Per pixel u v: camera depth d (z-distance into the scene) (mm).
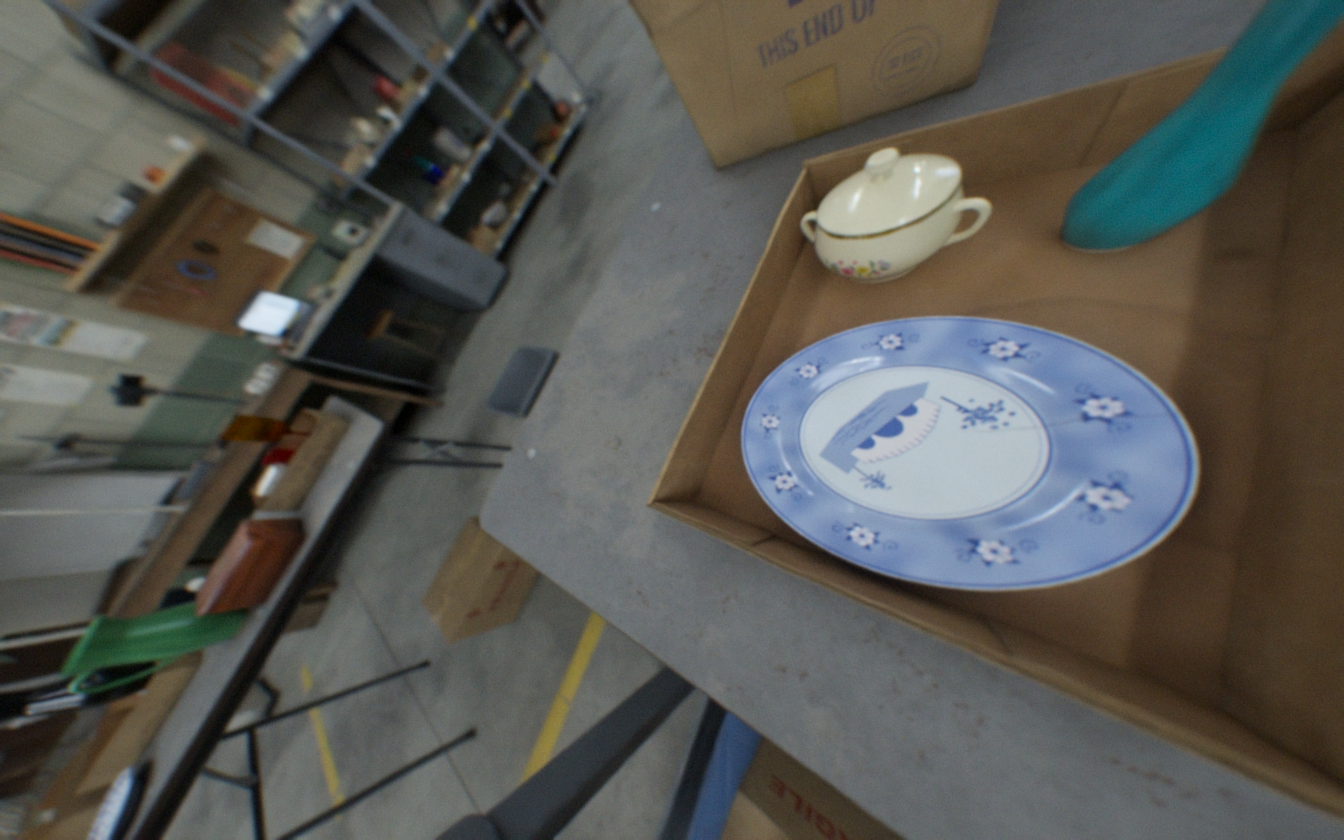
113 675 662
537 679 1106
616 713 346
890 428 199
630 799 840
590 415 381
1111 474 142
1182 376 164
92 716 3888
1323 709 101
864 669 184
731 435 276
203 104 1614
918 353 202
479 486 1705
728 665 217
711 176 443
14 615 1378
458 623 1075
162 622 598
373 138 2073
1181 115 138
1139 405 144
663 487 229
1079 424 154
